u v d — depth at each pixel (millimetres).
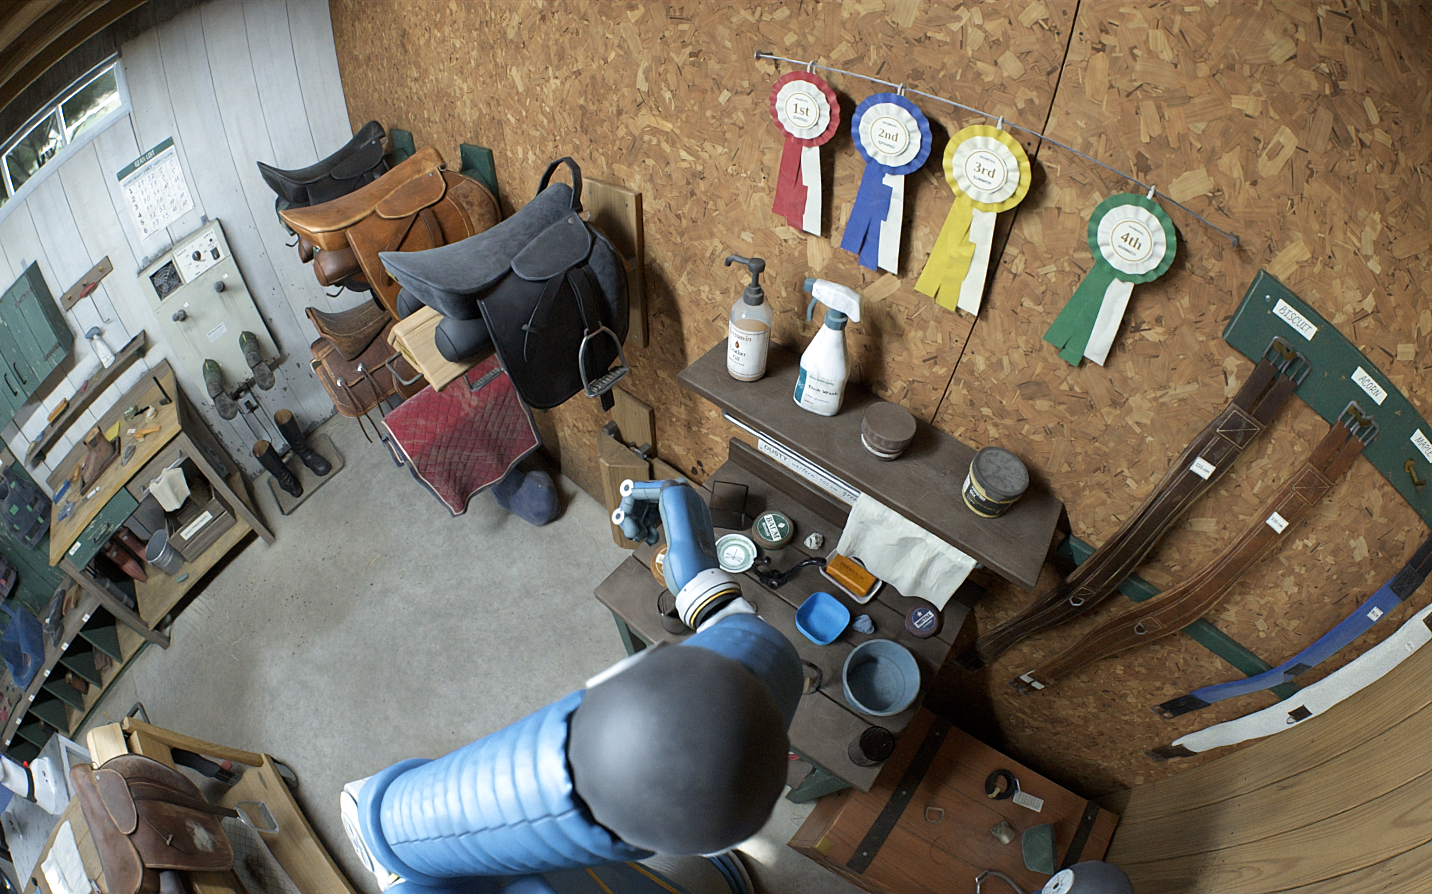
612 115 918
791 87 640
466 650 1761
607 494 1676
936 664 1025
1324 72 216
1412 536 333
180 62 850
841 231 798
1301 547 516
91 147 659
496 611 1883
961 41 503
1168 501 602
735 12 644
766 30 641
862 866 1000
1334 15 158
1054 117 496
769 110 732
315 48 1367
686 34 714
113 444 1143
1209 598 610
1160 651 825
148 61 706
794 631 1067
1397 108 154
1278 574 566
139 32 580
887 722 941
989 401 811
